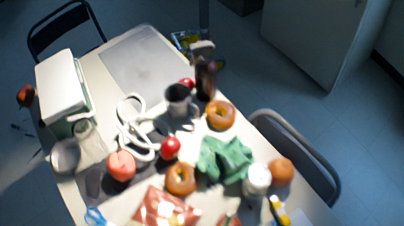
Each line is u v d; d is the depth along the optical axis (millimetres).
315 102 1843
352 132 1710
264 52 2089
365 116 1774
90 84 1007
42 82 828
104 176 812
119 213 755
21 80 2028
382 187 1485
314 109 1813
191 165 812
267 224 727
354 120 1759
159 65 1041
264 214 749
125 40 1123
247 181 691
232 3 2299
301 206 755
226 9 2378
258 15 2333
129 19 2343
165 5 2431
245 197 764
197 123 910
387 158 1591
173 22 2293
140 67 1039
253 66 2015
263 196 778
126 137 887
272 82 1936
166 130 898
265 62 2035
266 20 1969
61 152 857
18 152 1667
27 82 2011
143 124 911
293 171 747
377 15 1431
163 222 701
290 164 752
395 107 1809
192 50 762
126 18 2354
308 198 766
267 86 1918
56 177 810
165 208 728
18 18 2567
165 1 2467
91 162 840
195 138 882
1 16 2673
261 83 1932
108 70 1037
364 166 1575
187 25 2266
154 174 816
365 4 1184
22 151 1672
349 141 1676
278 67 2009
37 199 1492
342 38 1466
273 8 1832
